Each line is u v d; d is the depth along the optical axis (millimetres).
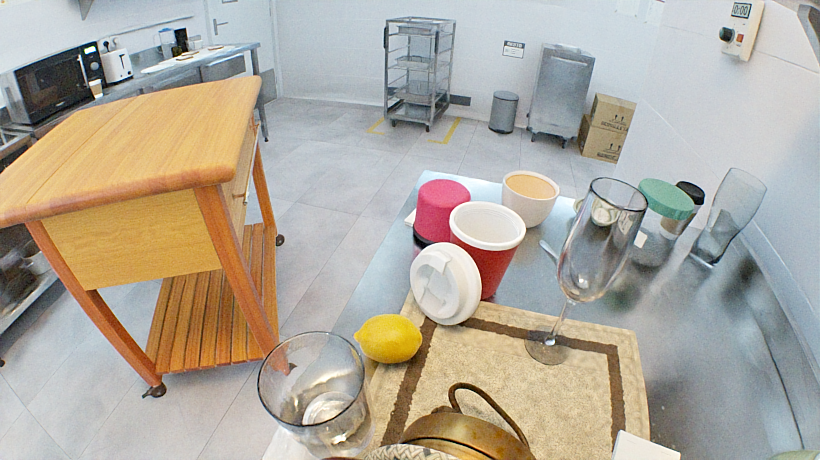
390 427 306
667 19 1009
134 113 934
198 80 1904
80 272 658
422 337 396
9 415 755
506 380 354
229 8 2673
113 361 1108
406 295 451
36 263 1139
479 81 3307
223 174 654
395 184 2365
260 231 1621
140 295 1412
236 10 2766
